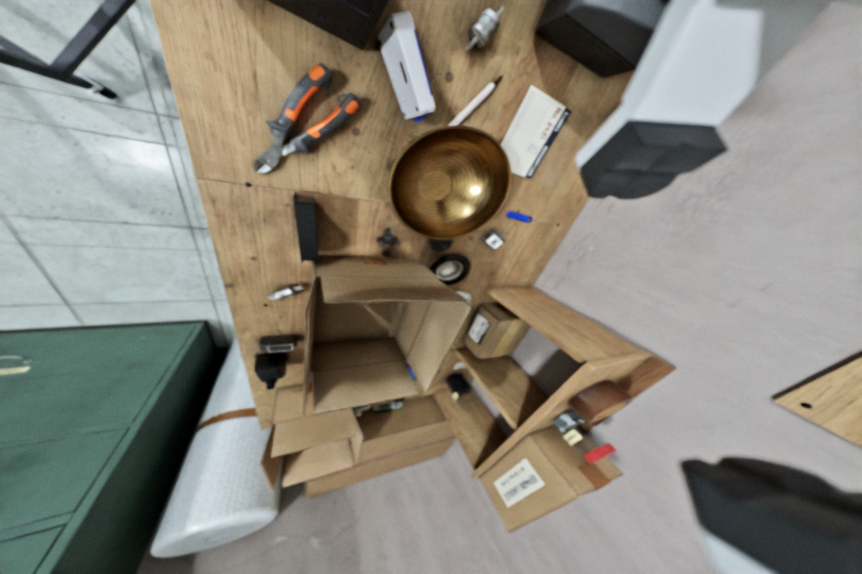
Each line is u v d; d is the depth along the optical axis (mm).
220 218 393
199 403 1247
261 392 684
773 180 390
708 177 453
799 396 365
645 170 54
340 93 346
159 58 764
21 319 1075
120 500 722
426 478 1178
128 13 699
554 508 531
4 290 993
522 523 607
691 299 475
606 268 610
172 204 999
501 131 453
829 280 349
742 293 419
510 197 551
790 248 377
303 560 873
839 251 342
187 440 1121
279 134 338
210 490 774
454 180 479
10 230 892
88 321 1169
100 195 913
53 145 803
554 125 477
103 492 663
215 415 1002
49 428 763
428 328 530
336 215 450
